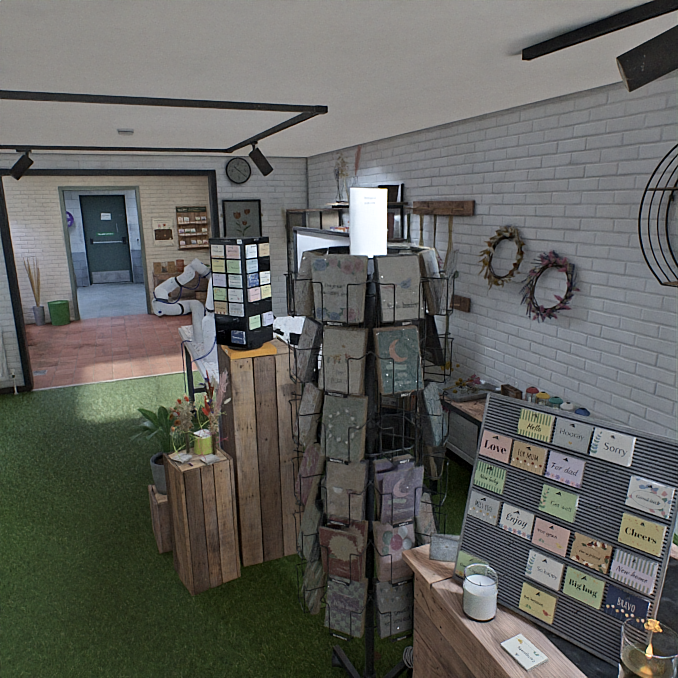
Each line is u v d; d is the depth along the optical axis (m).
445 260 3.650
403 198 4.352
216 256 2.568
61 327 8.685
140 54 1.894
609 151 2.544
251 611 2.575
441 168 3.821
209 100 2.752
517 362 3.296
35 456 4.230
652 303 2.422
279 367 2.713
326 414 1.569
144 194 9.175
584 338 2.798
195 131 3.928
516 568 1.310
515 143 3.112
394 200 4.266
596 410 2.776
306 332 1.624
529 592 1.269
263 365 2.680
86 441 4.492
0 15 1.482
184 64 2.041
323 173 5.875
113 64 2.022
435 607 1.454
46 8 1.437
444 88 2.554
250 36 1.711
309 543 1.732
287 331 4.640
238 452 2.731
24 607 2.638
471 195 3.541
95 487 3.747
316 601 1.766
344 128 3.897
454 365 3.932
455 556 1.509
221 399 2.584
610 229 2.585
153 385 5.837
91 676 2.240
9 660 2.328
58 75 2.176
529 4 1.465
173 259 9.581
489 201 3.380
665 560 1.098
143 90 2.491
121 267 13.516
